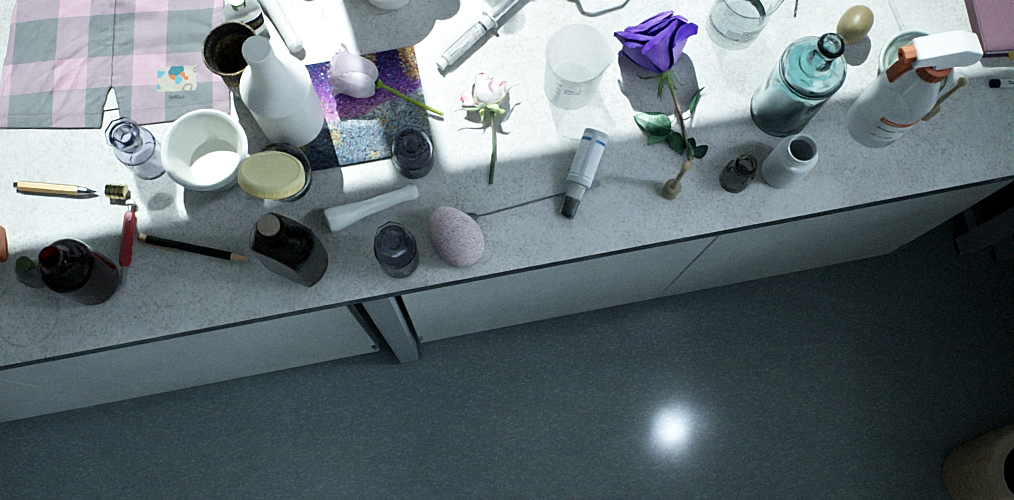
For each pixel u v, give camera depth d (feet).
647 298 6.401
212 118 3.809
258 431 6.599
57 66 4.024
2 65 4.046
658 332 6.745
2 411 5.865
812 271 6.841
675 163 3.932
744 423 6.598
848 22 3.924
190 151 3.893
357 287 3.818
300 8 4.098
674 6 4.093
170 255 3.851
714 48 4.048
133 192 3.913
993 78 4.015
